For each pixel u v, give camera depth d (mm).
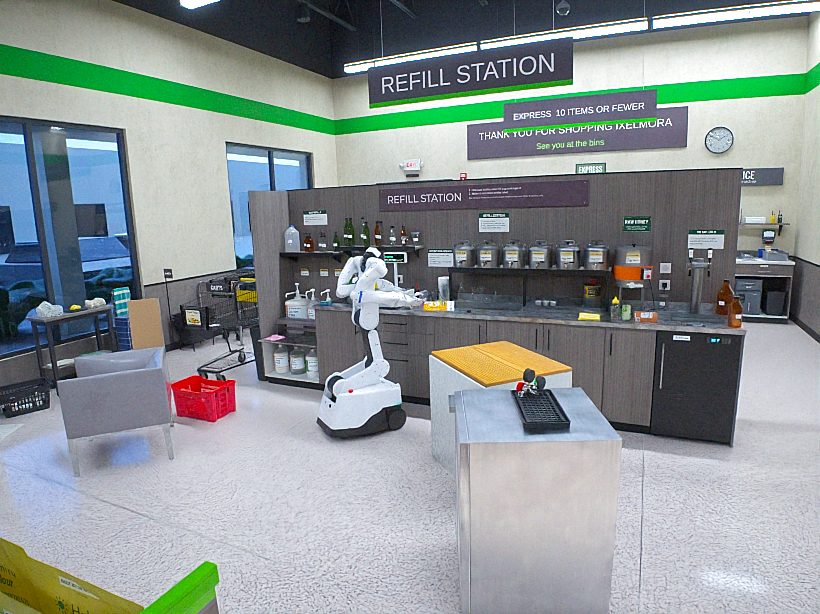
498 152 8967
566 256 4210
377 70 4530
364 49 9666
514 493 2046
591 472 2013
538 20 8293
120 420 3566
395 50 9415
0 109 4788
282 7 8570
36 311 5071
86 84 5579
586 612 2141
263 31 8186
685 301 4130
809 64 6756
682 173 3965
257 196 5128
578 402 2374
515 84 4064
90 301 5556
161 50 6458
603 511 2044
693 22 6741
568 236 4427
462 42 8880
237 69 7722
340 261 5434
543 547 2088
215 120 7392
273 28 8401
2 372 4951
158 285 6658
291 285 5709
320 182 9911
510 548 2096
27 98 5014
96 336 5818
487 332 4233
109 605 363
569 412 2264
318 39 9572
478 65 4156
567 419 2137
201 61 7074
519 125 6355
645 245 4181
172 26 6581
